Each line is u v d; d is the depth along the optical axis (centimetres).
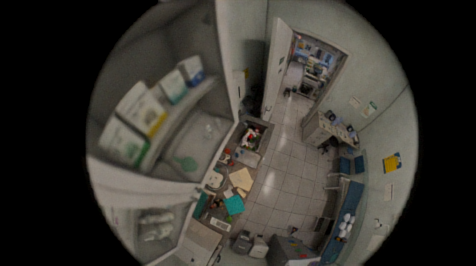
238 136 119.6
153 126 15.1
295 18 41.4
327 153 197.9
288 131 225.7
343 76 79.2
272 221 131.4
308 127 197.7
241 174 92.8
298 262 34.1
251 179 90.7
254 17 40.4
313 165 184.2
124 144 7.0
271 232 119.2
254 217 136.1
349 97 98.8
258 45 84.6
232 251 74.7
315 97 295.1
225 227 64.1
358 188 79.3
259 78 152.1
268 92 92.4
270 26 65.7
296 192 158.1
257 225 127.8
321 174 173.1
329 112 141.8
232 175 91.9
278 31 34.8
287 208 143.2
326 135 153.1
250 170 95.1
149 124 13.7
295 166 184.4
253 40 68.4
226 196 81.3
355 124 128.6
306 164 185.9
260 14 41.3
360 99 84.1
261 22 54.3
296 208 141.8
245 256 69.0
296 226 121.7
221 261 46.0
